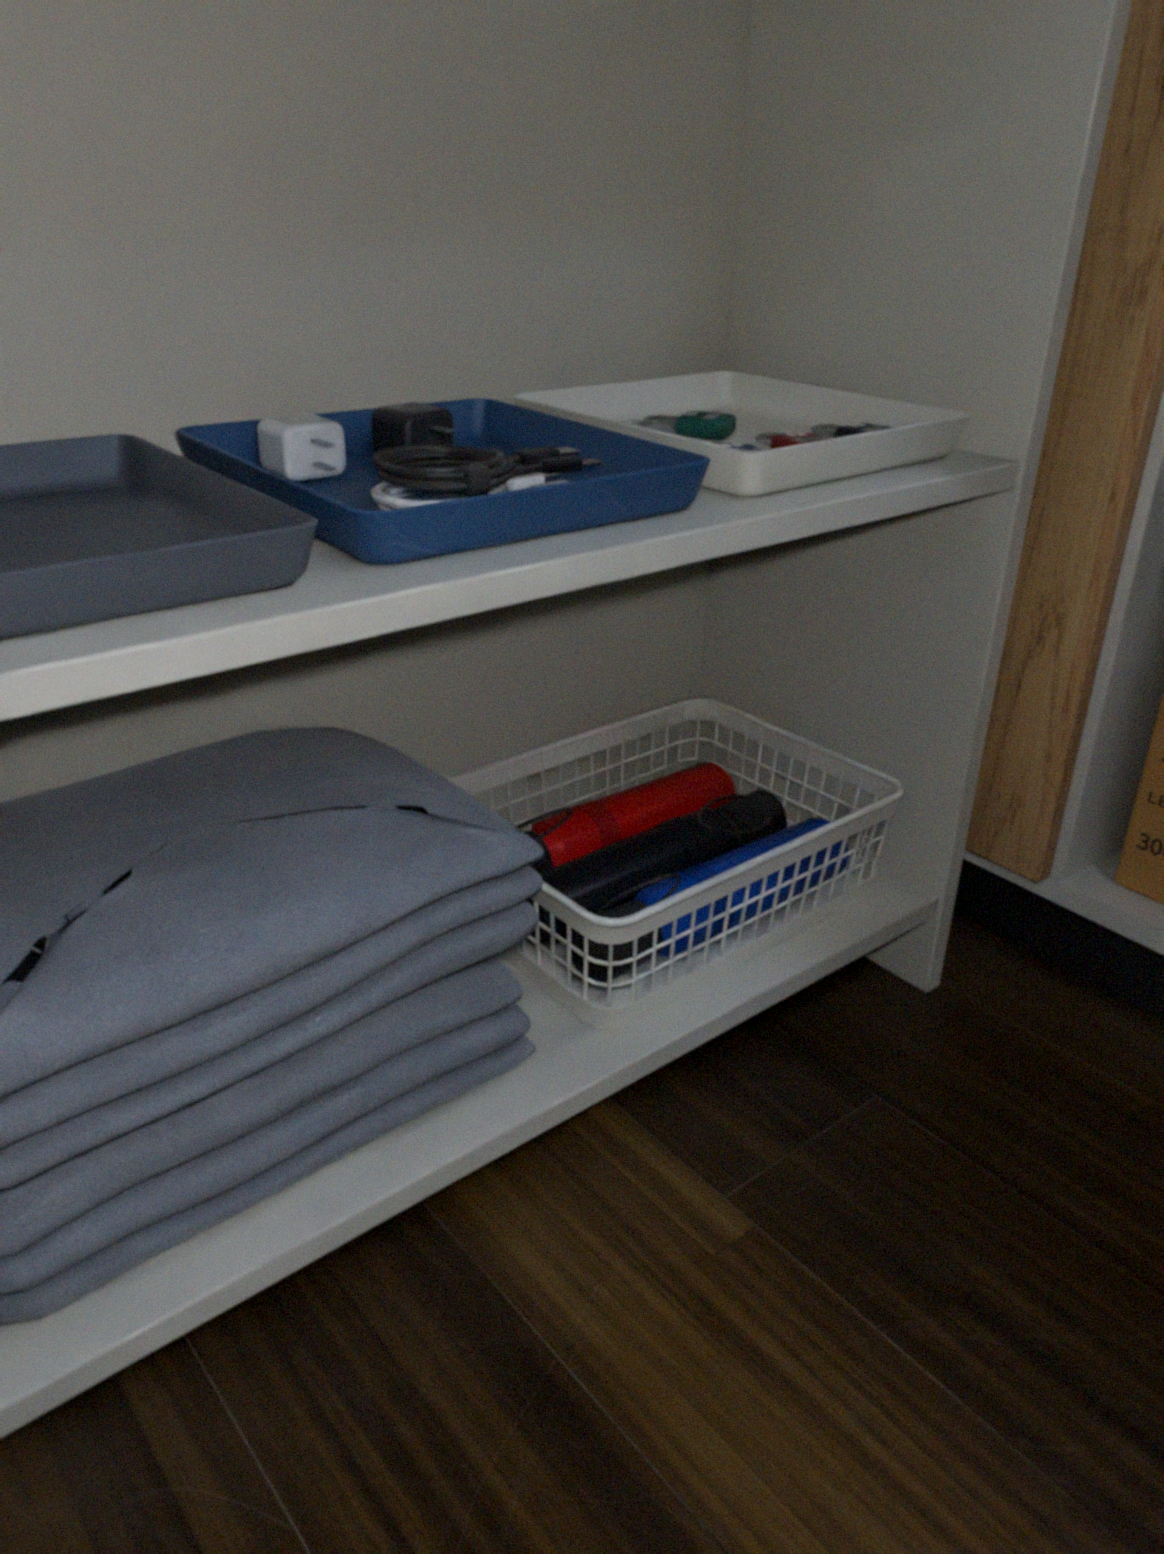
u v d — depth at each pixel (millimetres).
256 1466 601
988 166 742
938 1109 838
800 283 872
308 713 820
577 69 778
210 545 471
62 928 542
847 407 835
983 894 1034
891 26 768
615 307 863
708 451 668
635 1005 765
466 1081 694
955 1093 854
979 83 733
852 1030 913
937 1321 685
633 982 754
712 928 824
